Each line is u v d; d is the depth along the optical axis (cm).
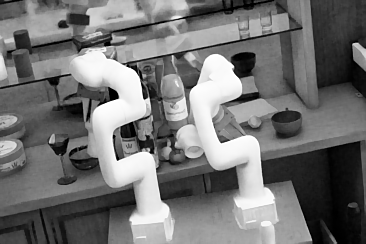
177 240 283.4
